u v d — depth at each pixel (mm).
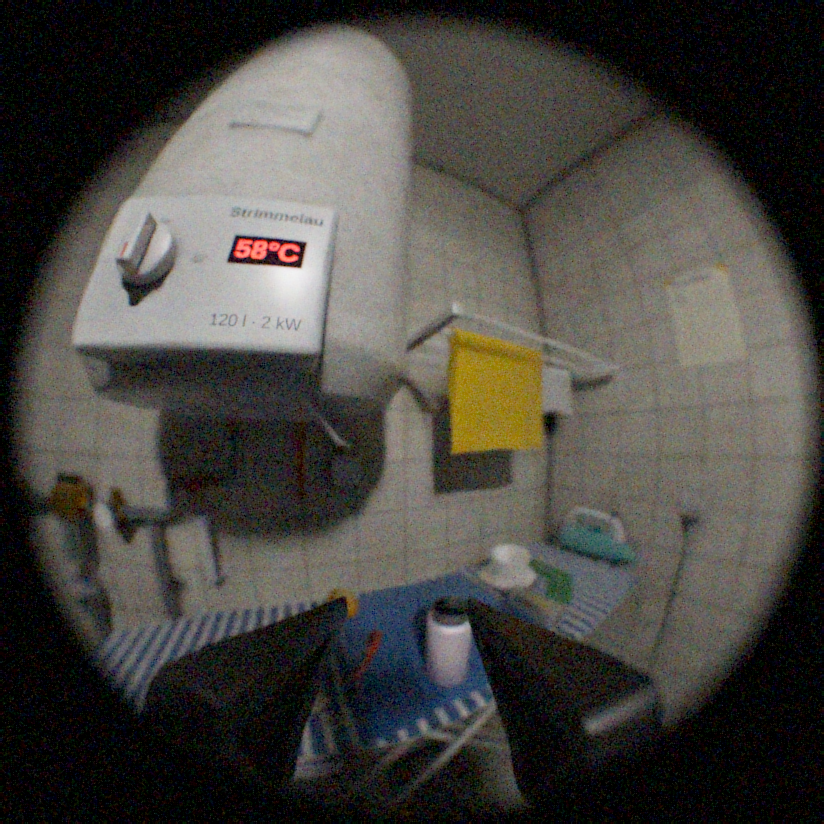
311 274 162
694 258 452
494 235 1000
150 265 100
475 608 83
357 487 689
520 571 546
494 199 1039
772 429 302
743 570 312
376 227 249
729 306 387
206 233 127
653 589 546
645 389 664
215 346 134
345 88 194
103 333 95
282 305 153
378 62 233
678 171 396
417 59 386
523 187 952
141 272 98
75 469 337
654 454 629
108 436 397
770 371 304
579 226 826
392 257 282
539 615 365
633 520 668
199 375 156
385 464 728
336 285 206
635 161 517
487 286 945
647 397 658
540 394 641
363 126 220
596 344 832
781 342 268
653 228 550
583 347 886
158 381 145
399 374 322
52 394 304
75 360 344
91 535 340
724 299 396
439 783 382
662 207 496
